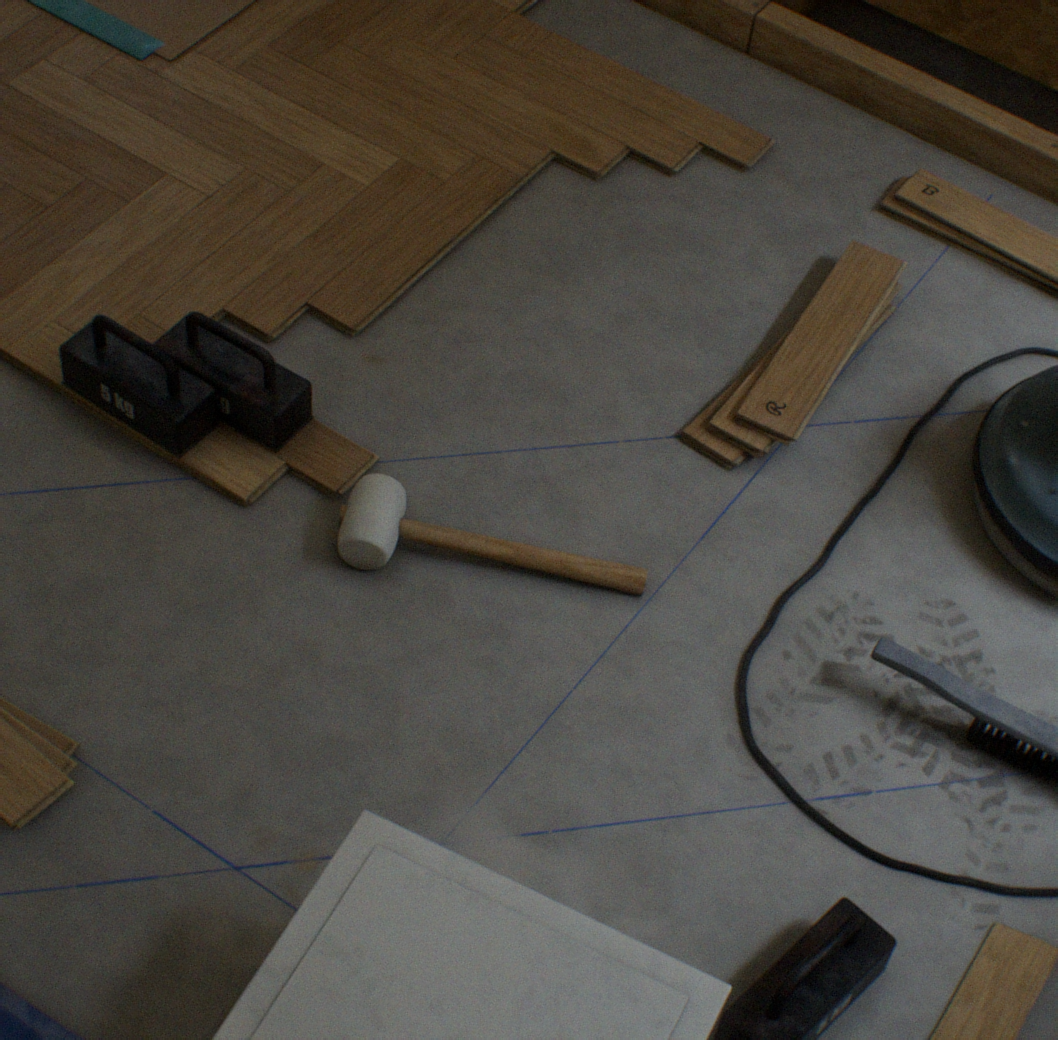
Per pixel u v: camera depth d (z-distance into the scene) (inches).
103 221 96.25
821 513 88.85
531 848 76.82
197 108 102.15
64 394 89.59
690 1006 65.49
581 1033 64.47
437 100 104.06
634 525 87.54
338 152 100.82
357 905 66.78
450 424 90.45
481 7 109.50
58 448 87.68
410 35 107.40
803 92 107.96
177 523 85.55
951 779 80.38
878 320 96.47
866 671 83.49
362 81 104.58
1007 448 87.01
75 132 100.24
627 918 75.22
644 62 108.48
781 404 90.47
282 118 102.17
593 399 92.14
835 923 73.06
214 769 77.91
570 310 95.74
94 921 73.31
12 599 82.29
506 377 92.59
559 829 77.45
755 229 100.53
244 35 106.29
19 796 74.39
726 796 79.03
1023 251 99.40
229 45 105.65
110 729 78.68
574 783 78.85
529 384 92.42
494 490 88.17
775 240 100.12
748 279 98.14
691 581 85.80
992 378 95.15
